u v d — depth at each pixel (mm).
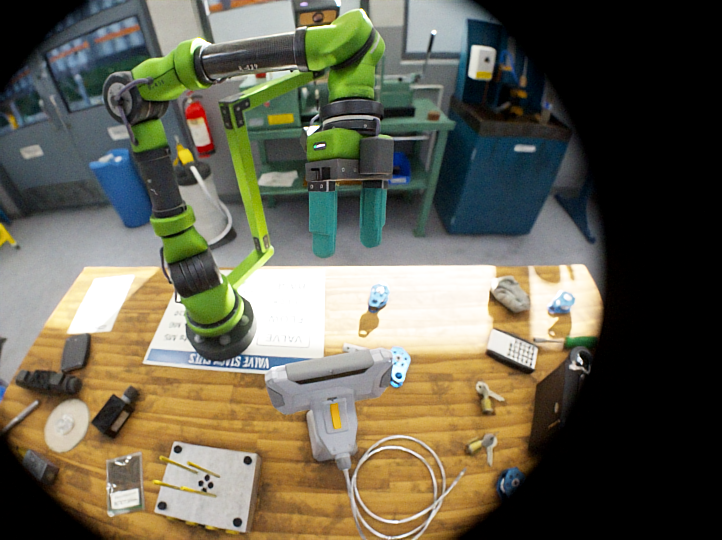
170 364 658
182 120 2229
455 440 470
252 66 314
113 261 2357
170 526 429
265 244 738
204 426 552
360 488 444
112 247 2503
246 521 397
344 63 278
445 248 1962
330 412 379
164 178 444
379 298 677
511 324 609
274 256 2135
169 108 2288
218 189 2669
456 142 1808
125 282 881
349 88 276
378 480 448
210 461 466
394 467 458
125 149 2391
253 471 448
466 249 1928
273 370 349
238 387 602
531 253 1815
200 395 599
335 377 342
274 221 2446
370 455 474
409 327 647
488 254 1867
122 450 530
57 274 2345
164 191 452
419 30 1683
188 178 1895
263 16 1752
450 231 1996
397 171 1914
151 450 527
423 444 473
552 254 1778
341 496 440
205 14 1748
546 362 531
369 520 407
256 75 1654
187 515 408
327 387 352
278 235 2305
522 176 1613
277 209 2568
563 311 596
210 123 2224
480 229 1945
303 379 339
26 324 1969
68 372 673
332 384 350
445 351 593
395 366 557
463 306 663
